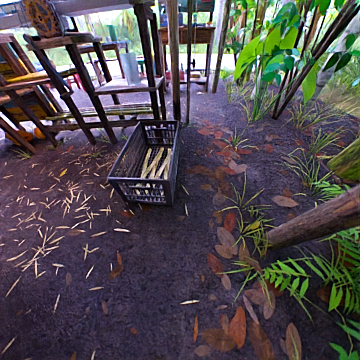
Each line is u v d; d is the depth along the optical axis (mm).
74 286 494
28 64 855
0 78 711
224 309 444
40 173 944
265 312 428
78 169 954
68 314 434
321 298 422
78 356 364
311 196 694
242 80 2057
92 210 728
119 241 618
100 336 398
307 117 1113
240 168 905
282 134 1087
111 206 744
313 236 366
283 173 819
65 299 464
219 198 758
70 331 403
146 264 554
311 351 350
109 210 725
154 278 518
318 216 334
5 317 417
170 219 689
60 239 620
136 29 7389
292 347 363
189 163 947
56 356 361
